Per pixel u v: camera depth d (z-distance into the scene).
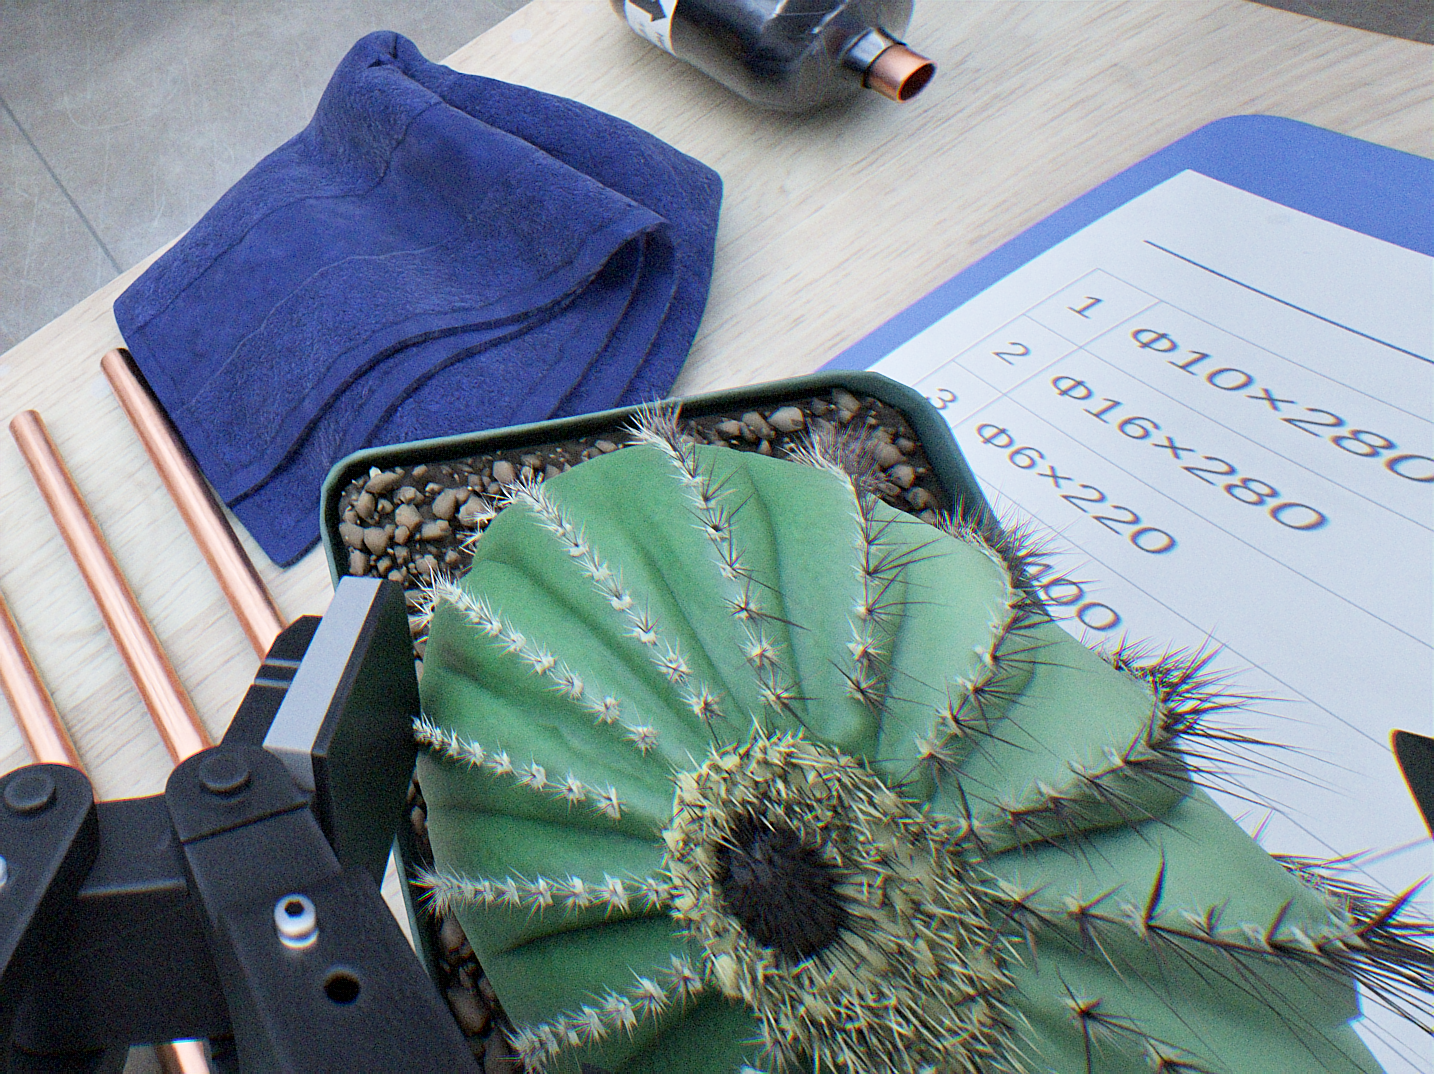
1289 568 0.390
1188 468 0.409
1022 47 0.523
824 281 0.484
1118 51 0.510
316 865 0.107
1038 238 0.467
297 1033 0.086
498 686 0.145
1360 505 0.397
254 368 0.509
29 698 0.467
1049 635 0.142
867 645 0.126
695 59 0.535
